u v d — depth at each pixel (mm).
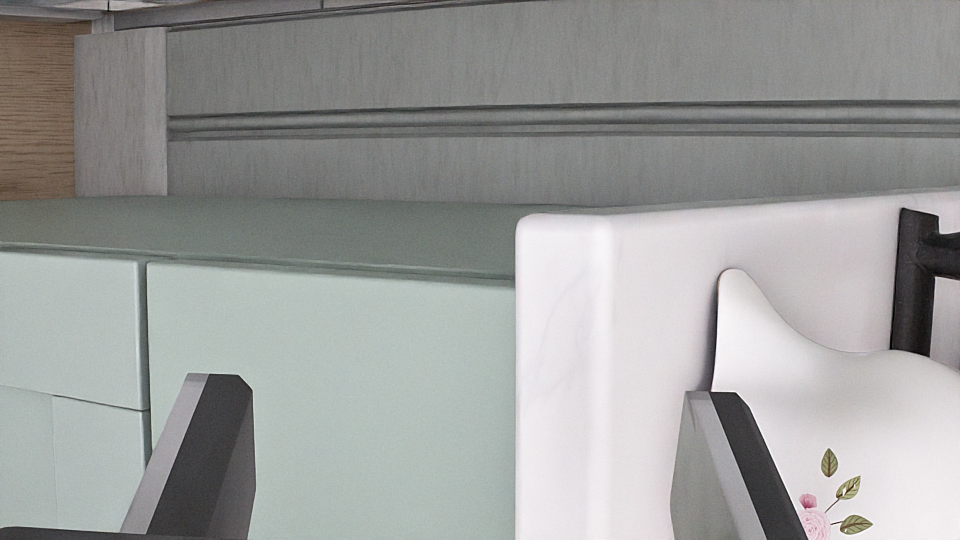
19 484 574
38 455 564
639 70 901
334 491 454
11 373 557
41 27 1201
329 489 455
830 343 484
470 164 987
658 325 386
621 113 912
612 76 913
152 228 671
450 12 987
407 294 429
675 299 393
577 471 372
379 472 442
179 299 491
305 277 454
